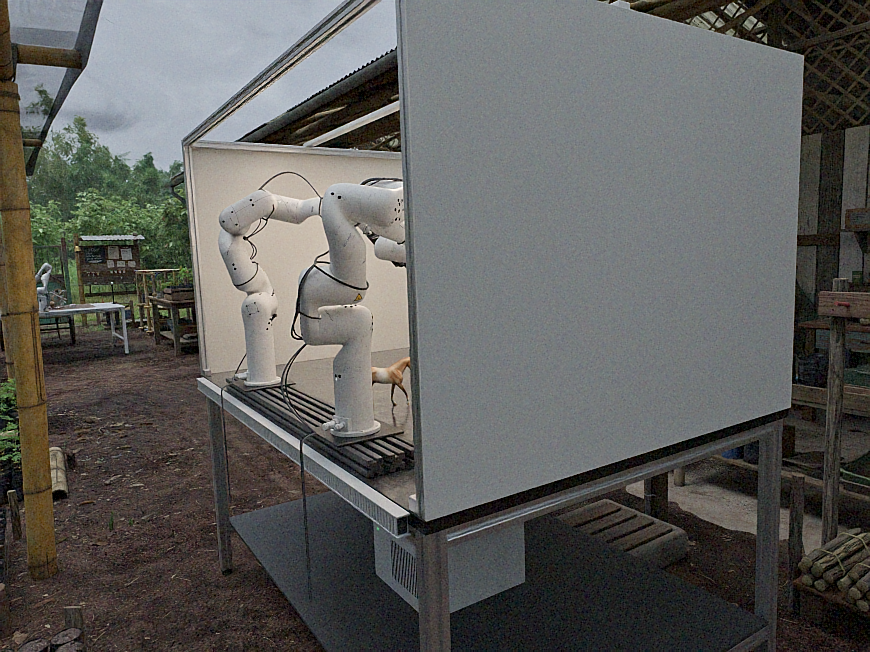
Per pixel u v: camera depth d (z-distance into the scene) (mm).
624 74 1290
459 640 1798
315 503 2828
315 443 1578
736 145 1525
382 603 2002
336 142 5916
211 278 2598
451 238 1088
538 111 1172
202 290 2554
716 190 1497
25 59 2468
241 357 2694
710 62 1442
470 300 1122
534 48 1154
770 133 1601
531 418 1228
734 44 1486
